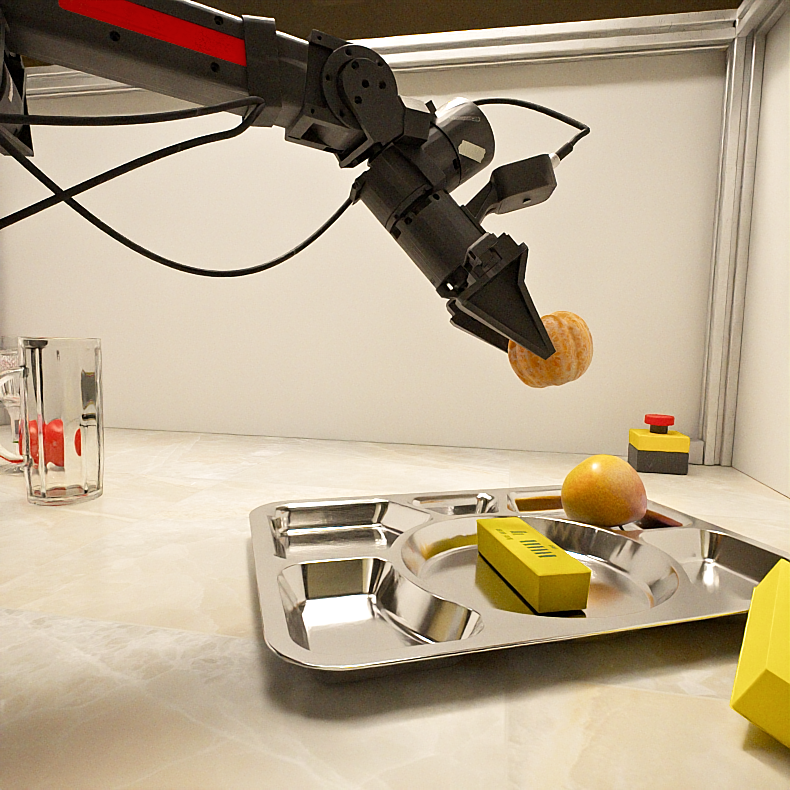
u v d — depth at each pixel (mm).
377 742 255
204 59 379
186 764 240
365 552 484
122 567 443
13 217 342
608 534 479
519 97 922
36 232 1116
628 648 340
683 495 697
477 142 465
